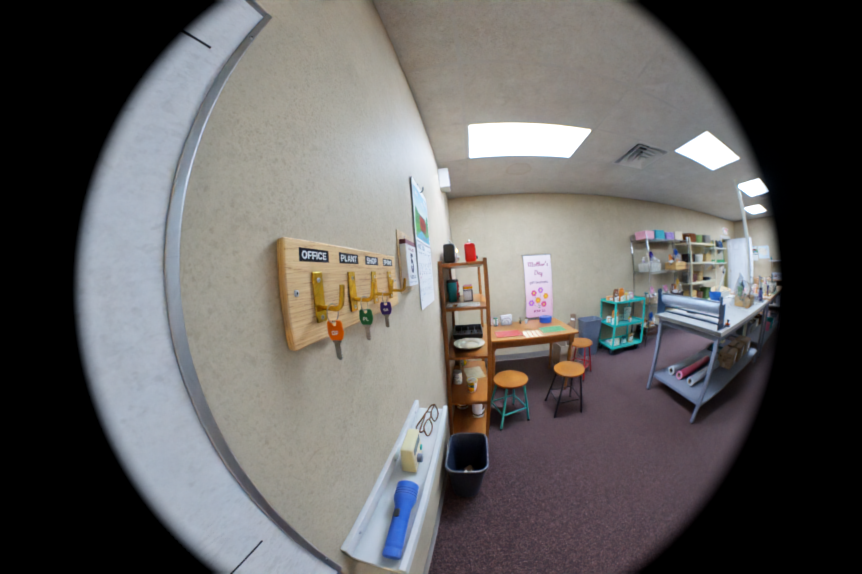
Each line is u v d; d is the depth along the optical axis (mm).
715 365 599
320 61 180
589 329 2515
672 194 1671
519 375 1716
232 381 110
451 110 1139
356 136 338
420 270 811
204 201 90
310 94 187
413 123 913
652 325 2210
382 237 471
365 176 387
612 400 1414
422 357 762
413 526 196
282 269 176
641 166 1332
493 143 1574
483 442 1125
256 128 123
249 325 139
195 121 52
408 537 177
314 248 222
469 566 382
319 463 178
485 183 2530
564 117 1040
